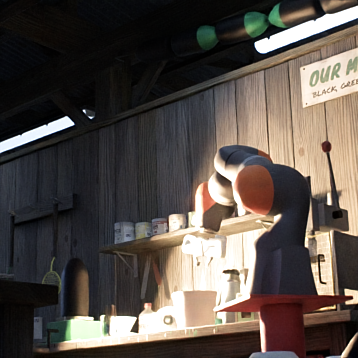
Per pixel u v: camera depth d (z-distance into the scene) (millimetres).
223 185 3160
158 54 4387
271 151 3889
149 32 4674
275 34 4869
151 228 4228
